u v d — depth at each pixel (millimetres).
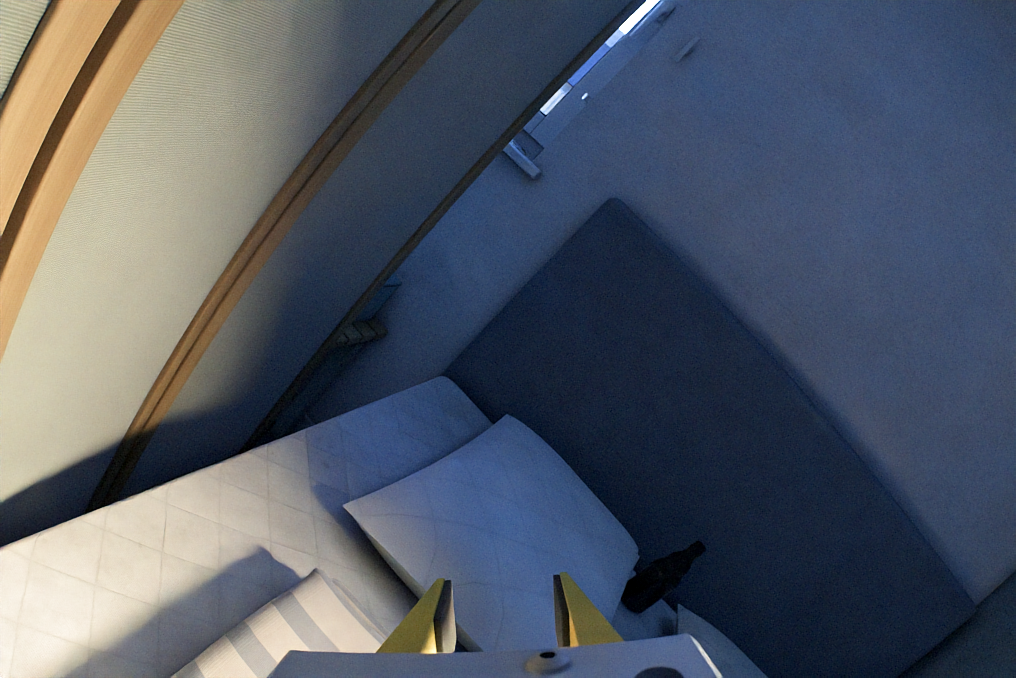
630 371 1398
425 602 161
